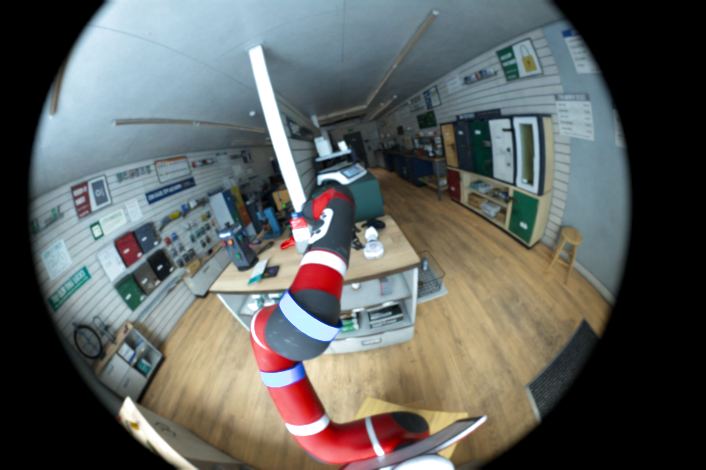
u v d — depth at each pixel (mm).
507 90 981
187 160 2535
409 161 4094
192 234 2416
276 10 532
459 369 560
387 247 817
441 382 541
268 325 202
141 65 339
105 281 619
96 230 657
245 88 1443
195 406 417
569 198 503
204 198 2771
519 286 800
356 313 1041
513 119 923
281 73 1416
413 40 1028
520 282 823
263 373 223
